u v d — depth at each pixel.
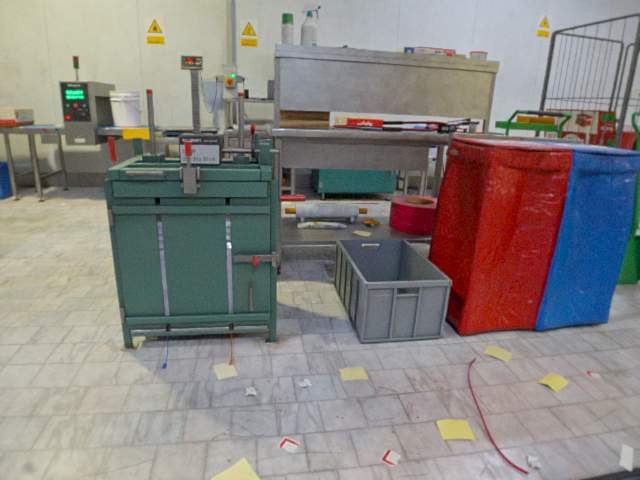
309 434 1.279
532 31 5.049
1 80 4.277
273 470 1.140
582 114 2.697
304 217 2.862
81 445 1.180
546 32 5.077
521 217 1.840
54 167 4.651
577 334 1.930
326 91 2.205
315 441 1.252
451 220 2.038
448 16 4.834
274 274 1.677
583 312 1.965
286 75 2.146
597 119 2.578
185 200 1.513
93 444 1.187
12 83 4.305
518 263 1.878
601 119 2.546
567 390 1.520
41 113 4.451
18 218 3.425
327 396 1.457
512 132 5.433
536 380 1.578
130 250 1.537
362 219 2.991
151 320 1.622
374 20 4.720
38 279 2.275
